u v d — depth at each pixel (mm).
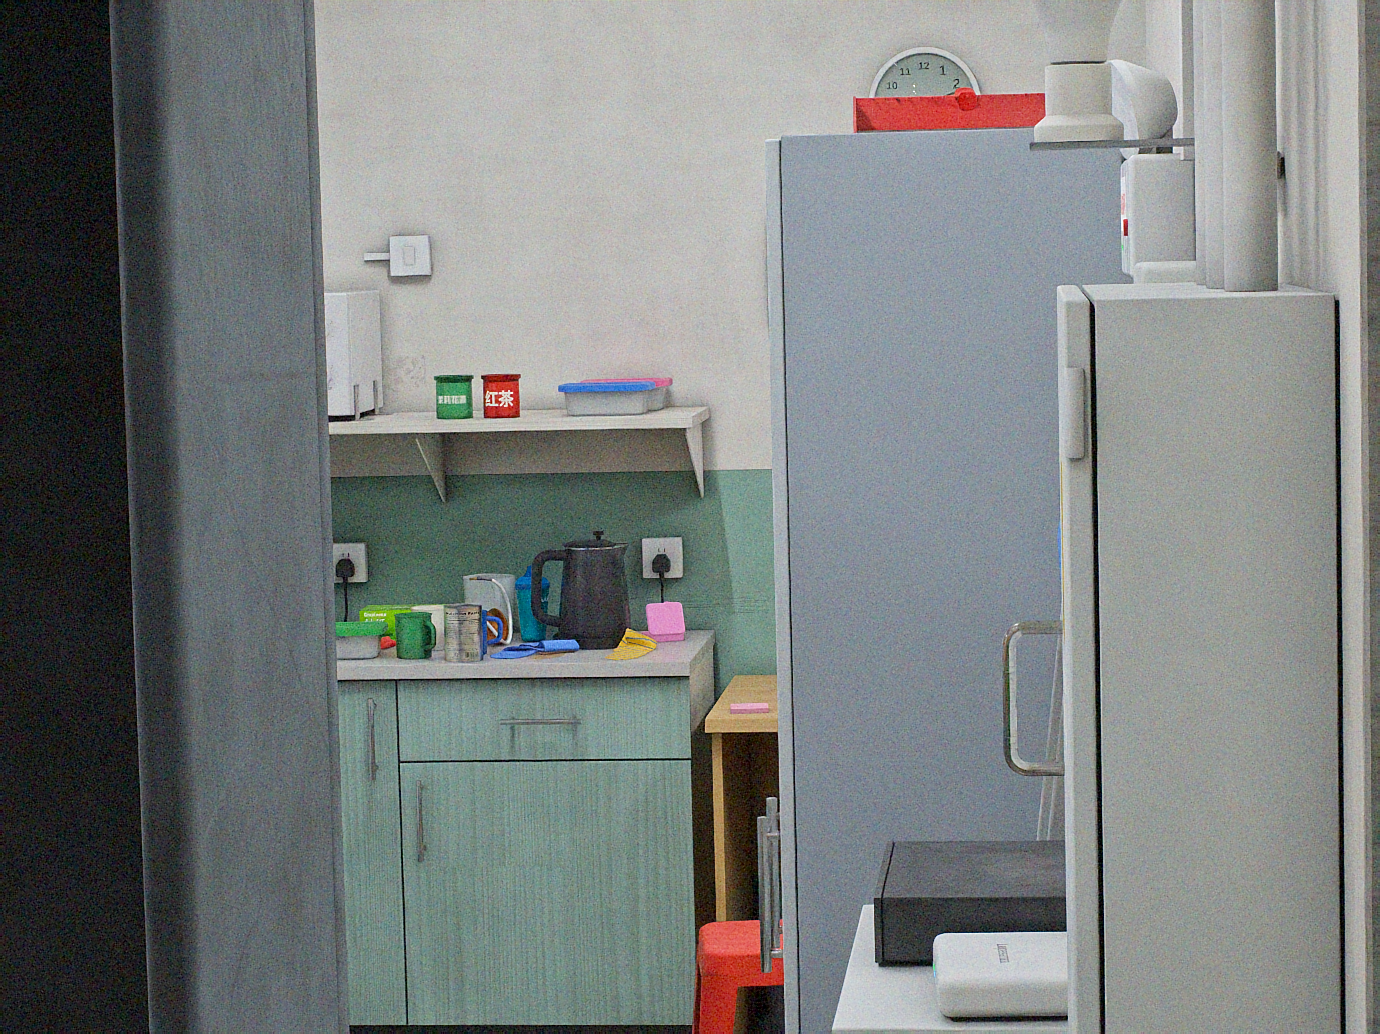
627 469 7277
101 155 193
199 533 165
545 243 7253
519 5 7213
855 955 2371
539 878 6842
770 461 7244
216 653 168
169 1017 164
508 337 7279
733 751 6911
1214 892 1492
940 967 2197
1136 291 1632
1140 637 1485
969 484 3261
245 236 175
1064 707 1741
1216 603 1480
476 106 7242
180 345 162
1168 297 1472
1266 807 1486
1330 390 1467
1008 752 1864
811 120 7171
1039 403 3247
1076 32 1992
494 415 6955
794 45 7160
